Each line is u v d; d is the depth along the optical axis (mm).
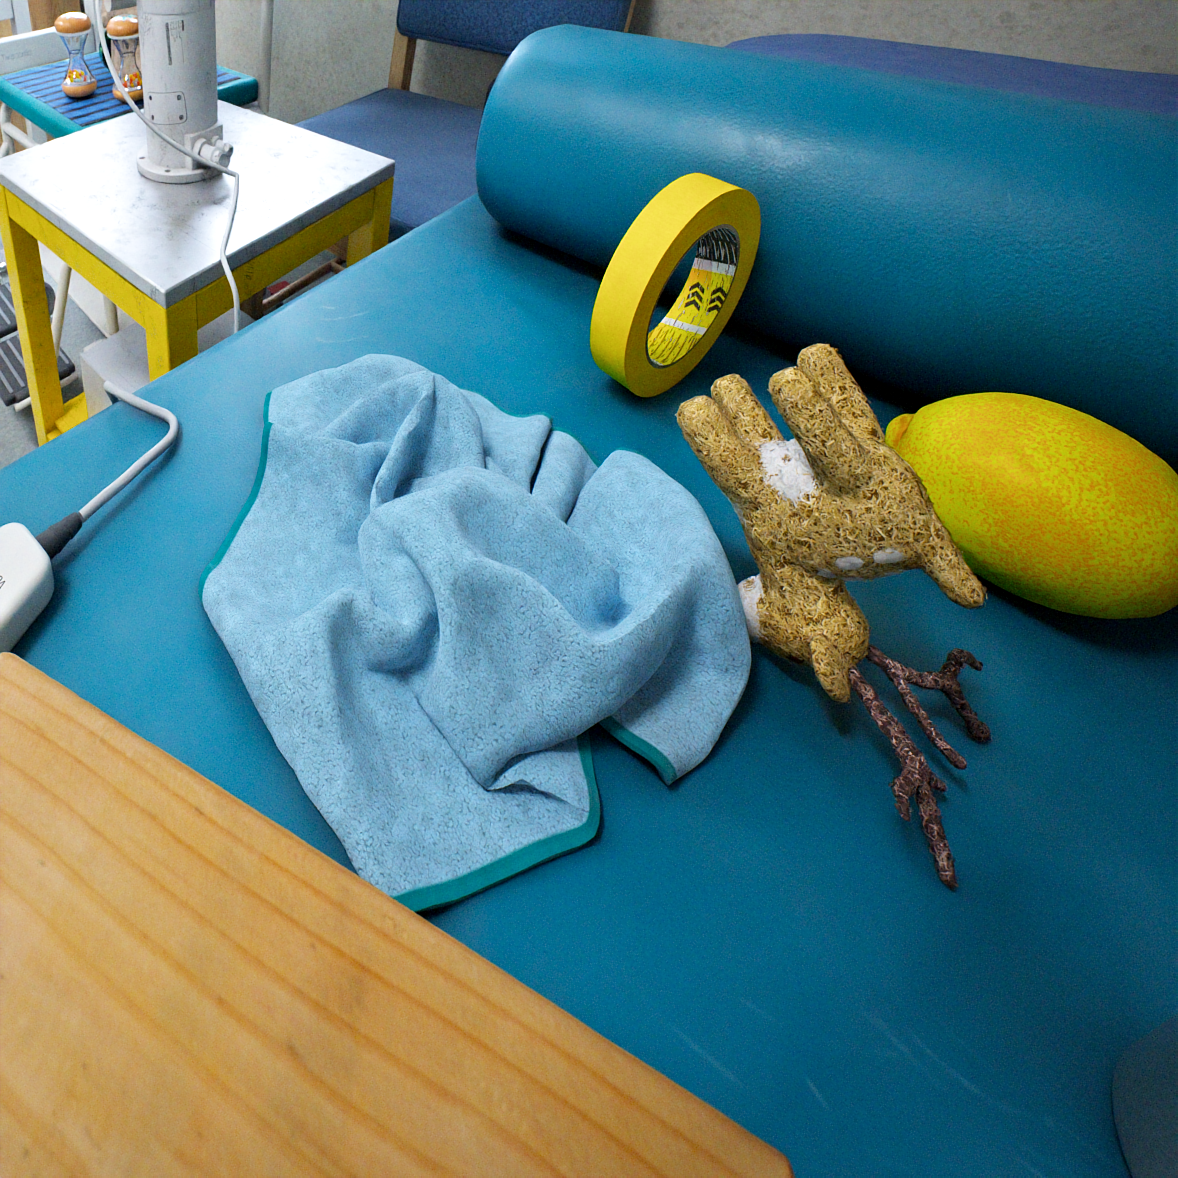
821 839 230
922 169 348
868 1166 174
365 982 138
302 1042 131
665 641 250
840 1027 194
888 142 360
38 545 321
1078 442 269
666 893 221
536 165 504
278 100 1818
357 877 154
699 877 224
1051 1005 195
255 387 440
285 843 158
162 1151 121
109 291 665
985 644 280
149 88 742
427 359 454
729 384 286
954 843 227
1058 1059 187
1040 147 324
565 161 485
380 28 1464
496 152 529
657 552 297
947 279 339
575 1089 125
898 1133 178
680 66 446
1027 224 318
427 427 354
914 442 311
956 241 335
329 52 1611
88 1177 119
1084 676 268
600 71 476
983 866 222
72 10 2403
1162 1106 164
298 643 265
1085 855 223
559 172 490
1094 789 237
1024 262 318
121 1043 132
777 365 430
